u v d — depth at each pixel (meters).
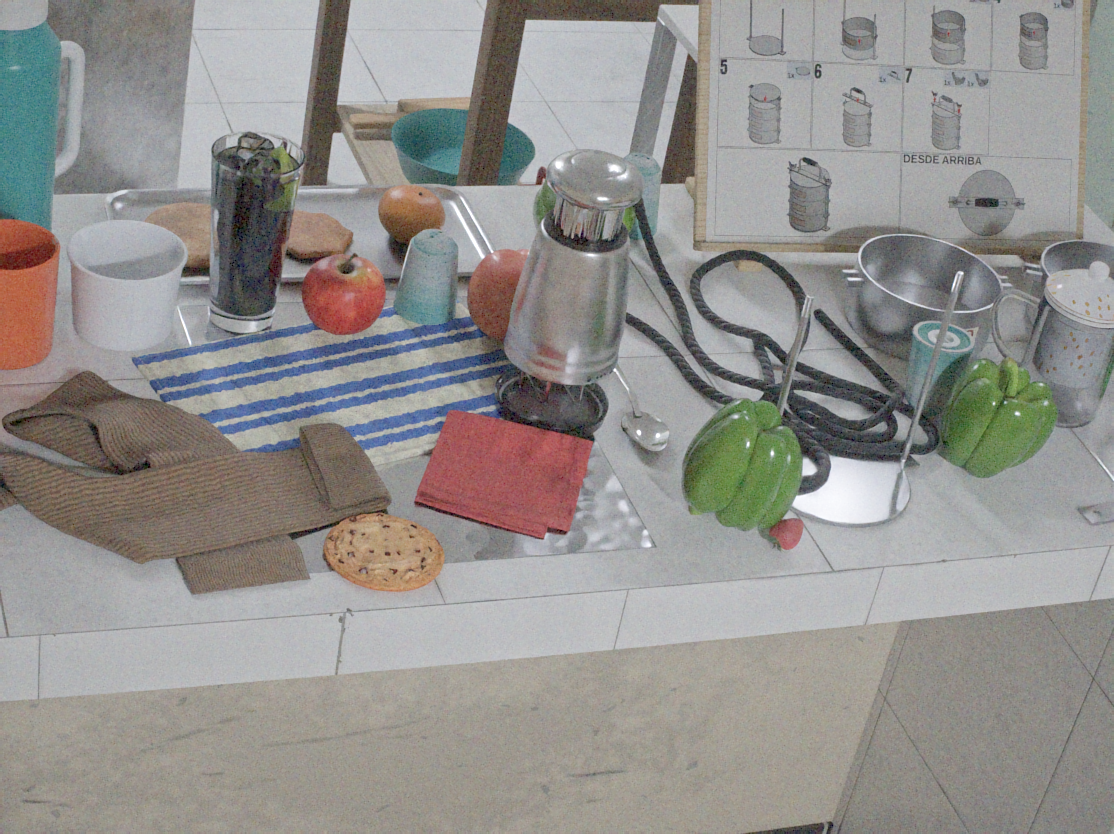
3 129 1.720
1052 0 2.108
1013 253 2.112
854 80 2.050
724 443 1.628
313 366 1.766
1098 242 2.075
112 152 3.514
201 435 1.649
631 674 2.367
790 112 2.033
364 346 1.803
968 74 2.088
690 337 1.893
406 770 2.342
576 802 2.463
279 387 1.733
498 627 1.581
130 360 1.736
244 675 1.529
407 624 1.550
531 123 4.264
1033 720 2.205
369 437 1.697
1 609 1.462
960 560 1.703
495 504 1.652
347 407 1.726
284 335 1.796
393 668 1.571
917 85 2.072
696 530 1.676
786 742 2.521
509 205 2.055
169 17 3.483
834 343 1.946
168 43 3.512
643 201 1.980
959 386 1.784
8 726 2.124
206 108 4.093
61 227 1.888
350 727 2.277
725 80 2.009
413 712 2.293
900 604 1.710
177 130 3.643
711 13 1.996
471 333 1.848
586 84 4.456
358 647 1.548
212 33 4.371
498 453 1.704
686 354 1.887
